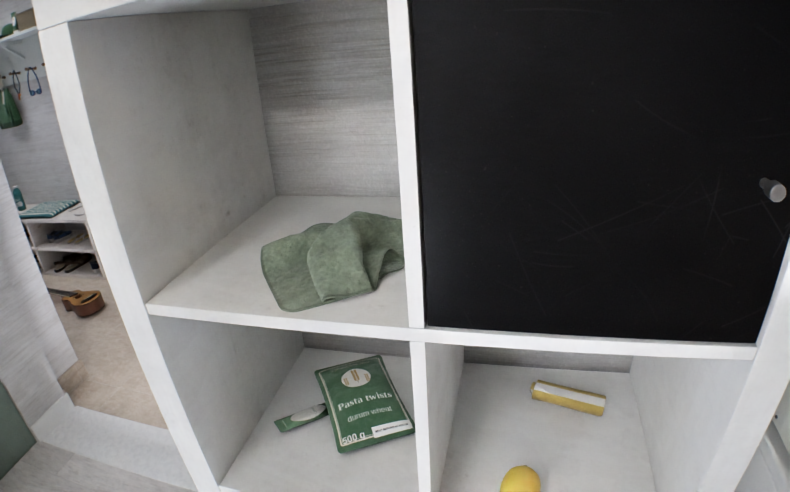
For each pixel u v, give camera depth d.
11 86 2.939
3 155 3.265
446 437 0.742
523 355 0.959
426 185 0.412
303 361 1.008
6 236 1.699
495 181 0.396
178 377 0.630
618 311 0.424
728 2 0.287
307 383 0.944
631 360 0.906
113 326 2.564
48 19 0.408
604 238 0.396
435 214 0.423
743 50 0.299
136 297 0.557
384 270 0.582
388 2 0.346
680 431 0.589
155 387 0.634
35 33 2.637
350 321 0.502
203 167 0.667
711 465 0.479
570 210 0.392
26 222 3.052
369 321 0.500
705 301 0.399
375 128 0.811
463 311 0.463
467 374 0.937
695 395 0.552
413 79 0.377
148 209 0.561
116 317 2.651
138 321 0.577
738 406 0.435
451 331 0.475
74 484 1.568
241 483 0.728
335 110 0.812
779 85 0.302
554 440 0.767
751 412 0.435
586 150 0.366
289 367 0.981
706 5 0.293
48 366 1.830
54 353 1.964
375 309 0.520
